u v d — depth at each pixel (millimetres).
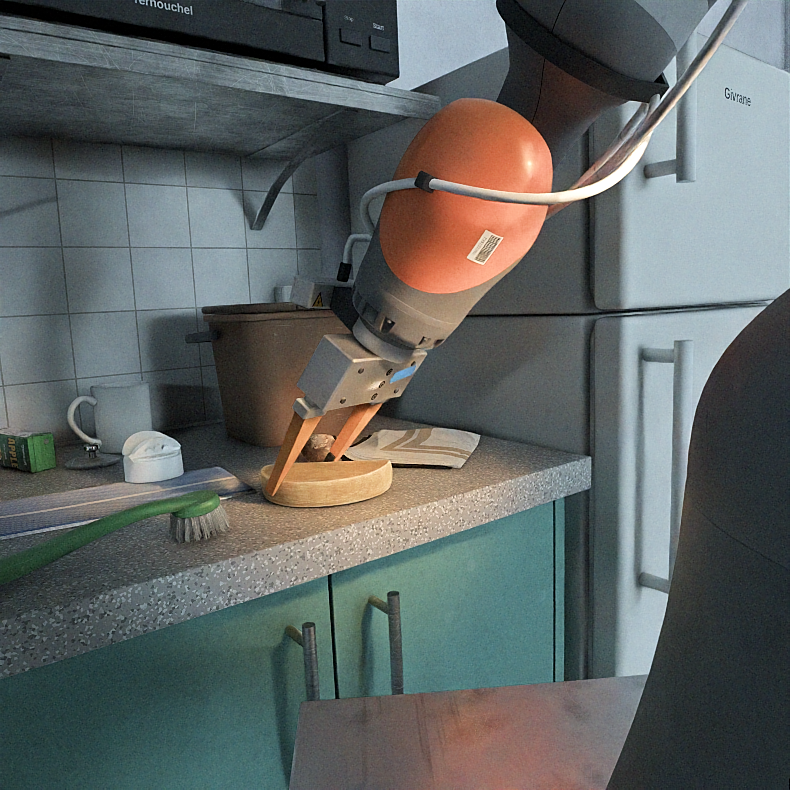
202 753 557
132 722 517
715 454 134
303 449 801
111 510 639
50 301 962
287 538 554
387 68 822
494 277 536
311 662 565
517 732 306
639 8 419
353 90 793
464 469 753
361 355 562
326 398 563
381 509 621
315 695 570
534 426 926
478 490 674
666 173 764
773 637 113
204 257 1097
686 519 153
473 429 1029
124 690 511
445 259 506
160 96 784
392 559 665
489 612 761
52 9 595
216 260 1111
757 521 118
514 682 801
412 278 522
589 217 825
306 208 1204
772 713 112
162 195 1046
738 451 126
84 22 626
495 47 1465
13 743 465
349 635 641
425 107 862
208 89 768
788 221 1036
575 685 342
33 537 579
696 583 140
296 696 610
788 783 107
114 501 671
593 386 851
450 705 330
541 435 918
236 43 703
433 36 1357
